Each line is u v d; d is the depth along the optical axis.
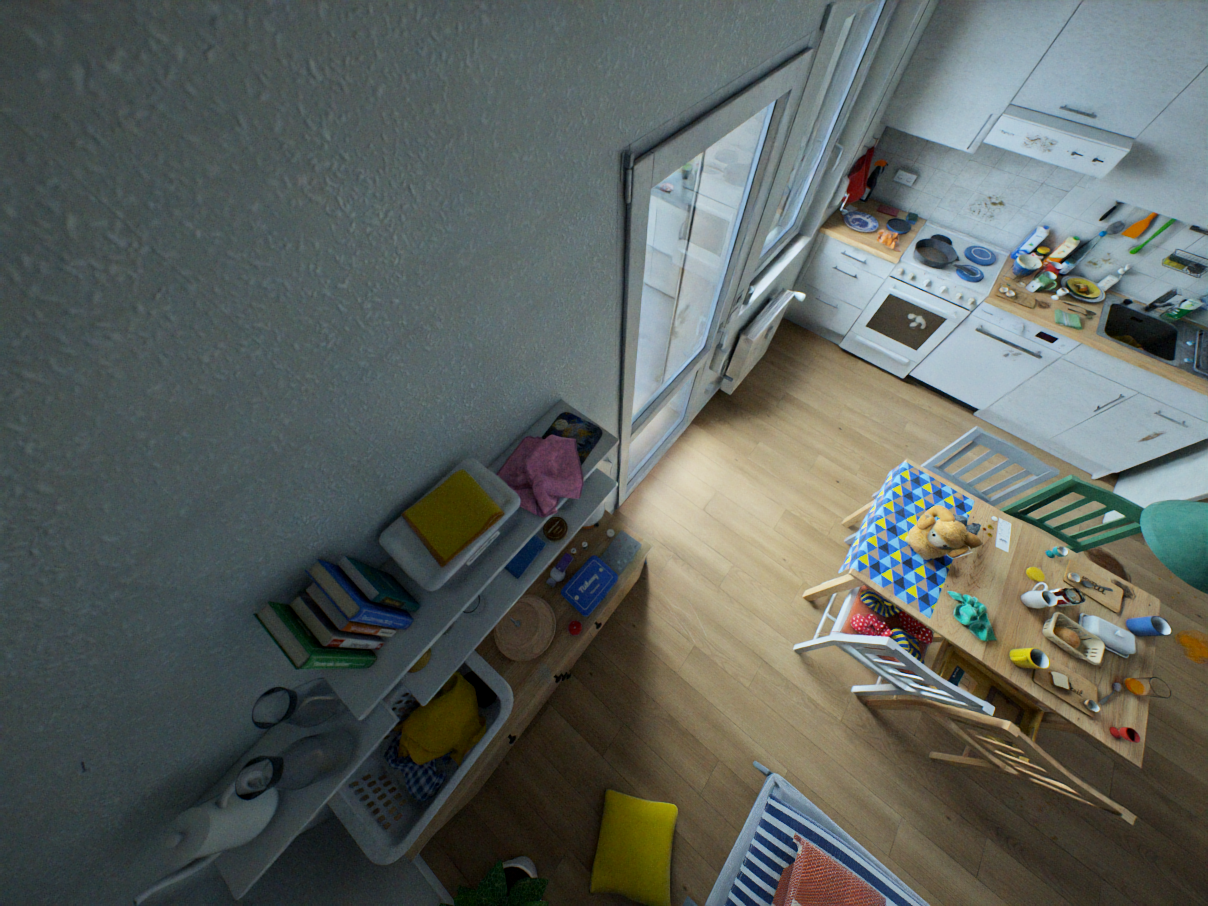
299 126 0.427
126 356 0.421
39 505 0.433
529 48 0.571
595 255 0.967
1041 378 2.706
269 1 0.365
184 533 0.570
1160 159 1.976
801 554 2.646
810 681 2.290
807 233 2.885
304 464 0.660
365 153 0.487
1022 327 2.563
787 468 2.956
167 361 0.450
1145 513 1.268
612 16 0.646
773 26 1.019
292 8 0.378
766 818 1.636
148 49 0.330
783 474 2.931
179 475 0.524
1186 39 1.728
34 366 0.376
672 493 2.842
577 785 2.045
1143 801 2.055
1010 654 1.689
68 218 0.345
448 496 0.913
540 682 1.573
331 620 0.744
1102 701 1.617
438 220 0.607
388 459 0.804
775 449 3.034
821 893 1.441
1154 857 1.952
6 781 0.568
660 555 2.626
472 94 0.545
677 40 0.786
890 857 1.934
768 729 2.176
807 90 1.401
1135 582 2.597
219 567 0.643
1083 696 1.619
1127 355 2.336
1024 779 1.663
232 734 0.900
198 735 0.817
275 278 0.486
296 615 0.763
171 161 0.372
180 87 0.353
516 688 1.561
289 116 0.417
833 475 2.935
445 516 0.891
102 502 0.475
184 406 0.486
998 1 1.954
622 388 1.570
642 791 2.038
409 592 0.950
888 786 2.066
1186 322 2.473
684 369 2.213
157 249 0.396
